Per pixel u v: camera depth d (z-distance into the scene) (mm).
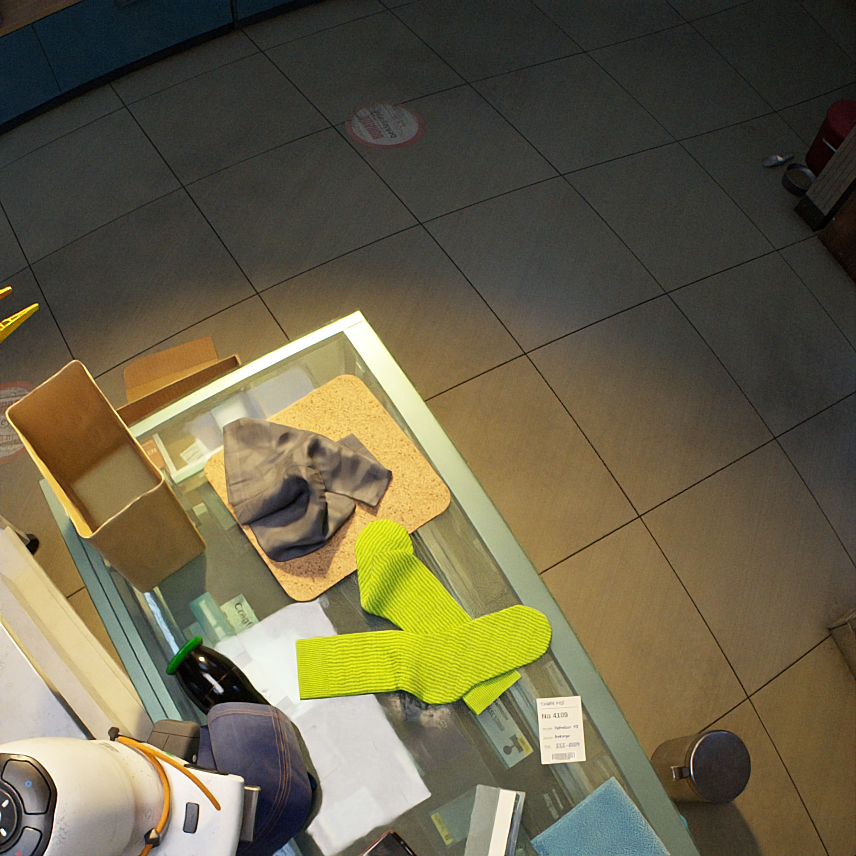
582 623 1945
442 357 2070
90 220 2166
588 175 2207
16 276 2131
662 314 2109
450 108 2257
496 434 2031
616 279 2129
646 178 2212
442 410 2041
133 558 861
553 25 2359
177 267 2126
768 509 2004
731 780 1618
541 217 2167
